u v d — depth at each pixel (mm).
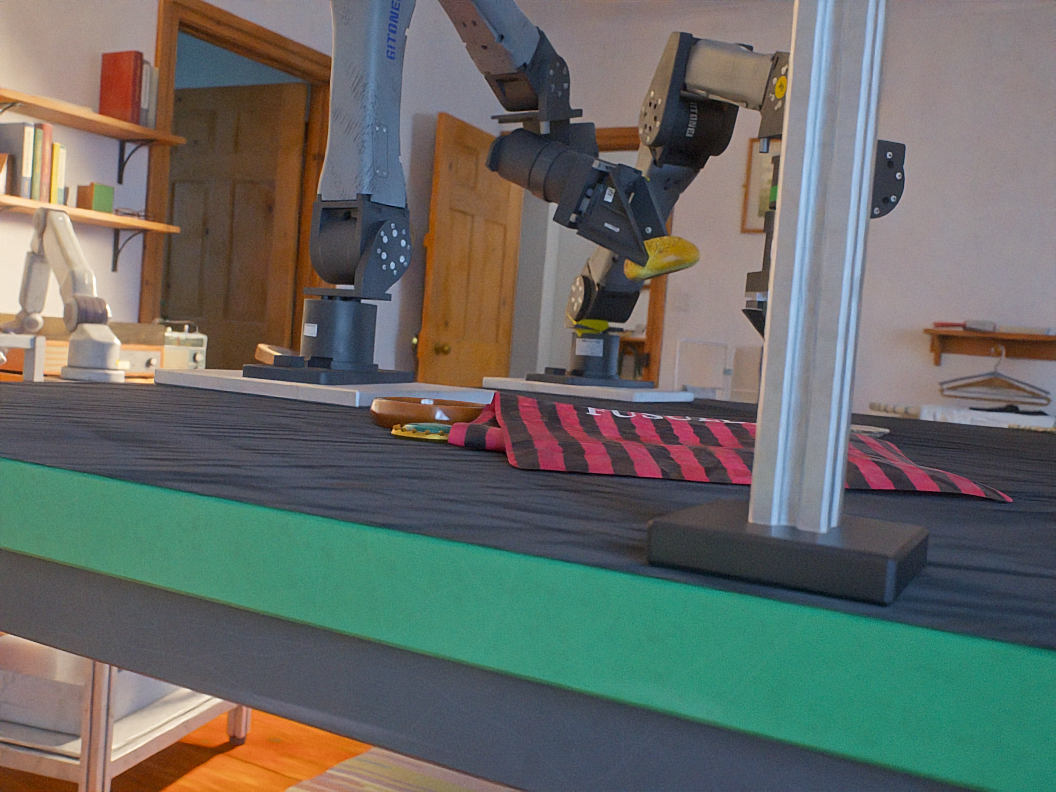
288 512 301
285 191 4370
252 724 2518
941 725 218
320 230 871
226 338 4517
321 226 872
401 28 866
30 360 1960
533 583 263
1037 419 3728
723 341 4892
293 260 4377
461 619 273
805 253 265
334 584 293
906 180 4492
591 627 256
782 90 879
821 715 230
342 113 860
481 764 282
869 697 225
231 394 786
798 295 263
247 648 321
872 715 225
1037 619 235
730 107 1105
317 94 4328
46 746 1934
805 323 265
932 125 4440
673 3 4808
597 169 1022
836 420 258
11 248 3124
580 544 282
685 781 255
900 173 824
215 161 4538
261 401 736
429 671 290
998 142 4315
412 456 464
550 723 272
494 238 5230
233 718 2381
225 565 312
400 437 538
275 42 3966
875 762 225
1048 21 4223
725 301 4887
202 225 4576
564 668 259
